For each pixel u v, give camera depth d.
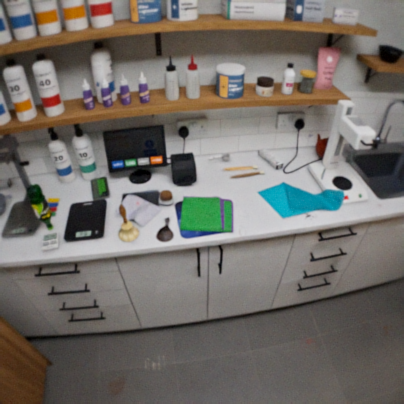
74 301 1.378
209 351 1.704
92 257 1.117
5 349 1.157
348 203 1.306
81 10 0.928
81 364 1.615
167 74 1.133
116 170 1.345
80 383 1.530
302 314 1.870
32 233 1.153
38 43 0.902
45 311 1.409
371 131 1.116
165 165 1.372
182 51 1.209
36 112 1.155
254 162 1.531
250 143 1.579
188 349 1.713
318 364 1.617
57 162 1.334
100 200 1.298
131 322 1.596
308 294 1.717
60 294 1.322
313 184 1.404
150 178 1.430
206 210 1.262
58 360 1.621
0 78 1.120
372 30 1.047
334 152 1.366
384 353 1.630
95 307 1.359
